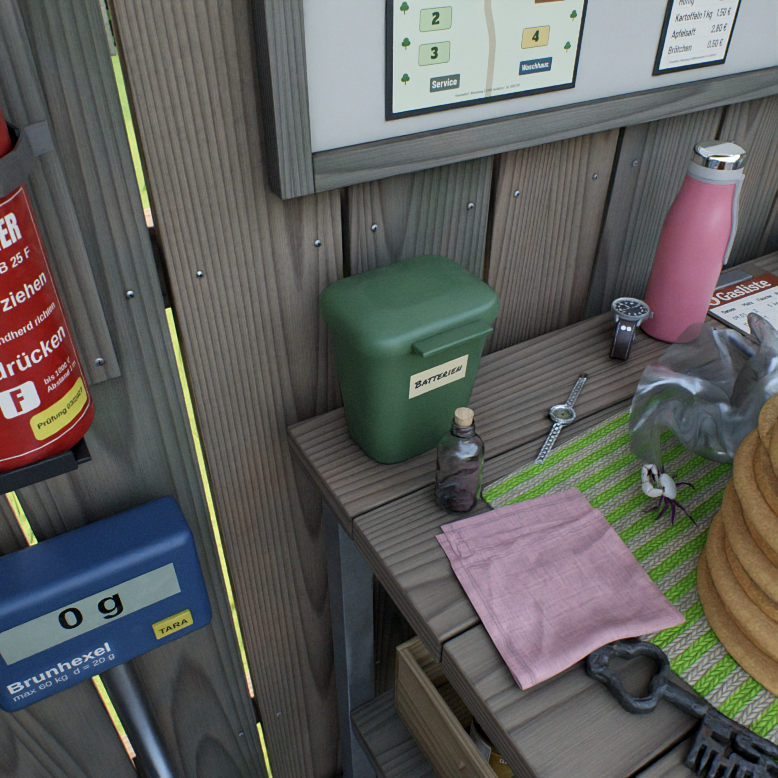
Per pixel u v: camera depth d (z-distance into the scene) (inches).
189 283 23.92
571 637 19.97
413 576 22.24
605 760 17.78
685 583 21.95
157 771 32.73
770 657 19.43
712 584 21.44
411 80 23.25
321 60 21.46
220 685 37.42
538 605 21.20
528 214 30.40
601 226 33.65
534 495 24.88
